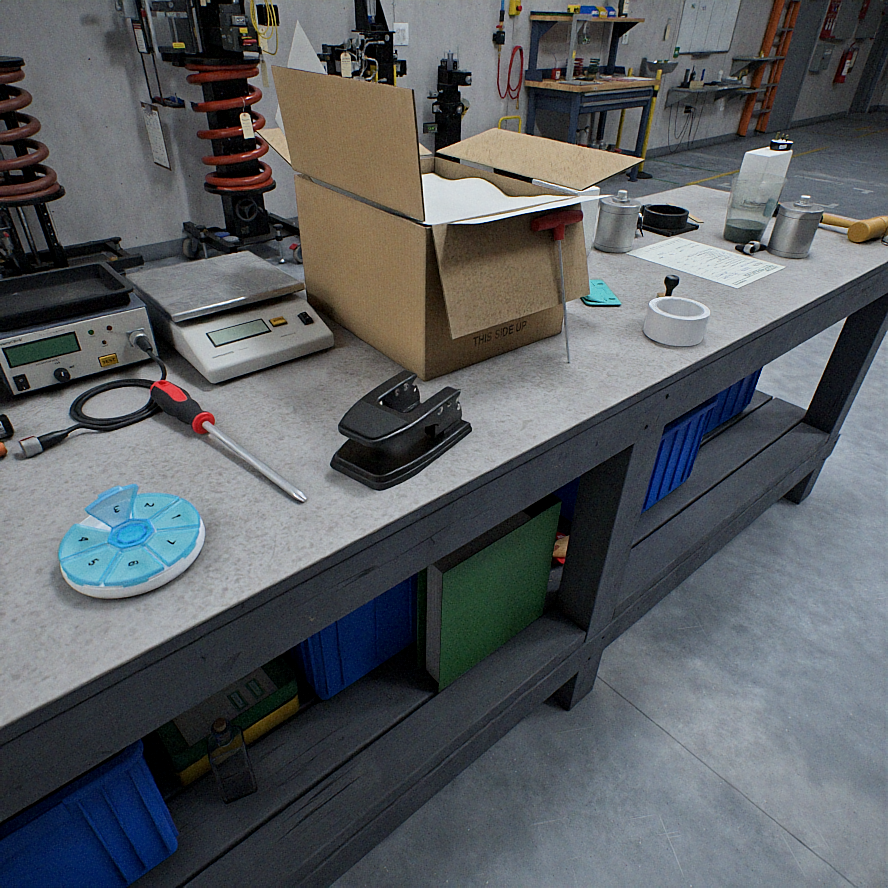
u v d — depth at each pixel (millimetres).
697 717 1436
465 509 764
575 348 1031
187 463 749
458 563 1006
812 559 1865
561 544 1404
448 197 1008
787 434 1897
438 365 926
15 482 712
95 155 3441
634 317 1143
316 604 659
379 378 932
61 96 3229
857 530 1976
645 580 1393
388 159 794
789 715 1446
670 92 6722
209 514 675
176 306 925
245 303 965
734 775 1328
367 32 3796
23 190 2887
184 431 805
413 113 714
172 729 1033
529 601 1229
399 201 815
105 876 839
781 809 1274
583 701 1462
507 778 1311
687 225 1618
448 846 1203
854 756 1370
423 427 799
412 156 751
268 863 918
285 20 3799
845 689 1506
